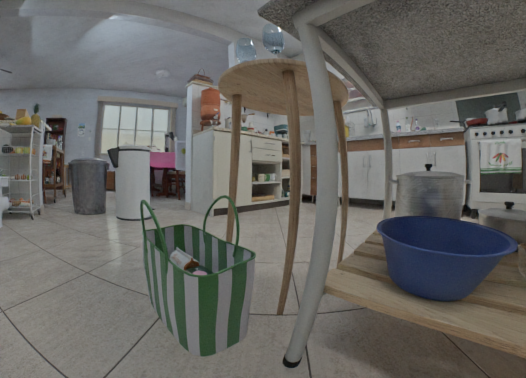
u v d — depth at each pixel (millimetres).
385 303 180
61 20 1926
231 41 2757
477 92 239
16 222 1136
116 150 1757
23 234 934
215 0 2081
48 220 1390
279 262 888
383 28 243
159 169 5560
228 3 2135
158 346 357
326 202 273
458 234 186
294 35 365
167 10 2213
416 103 469
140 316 476
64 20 1951
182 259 594
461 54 181
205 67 4218
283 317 466
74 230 1248
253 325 448
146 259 533
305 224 1578
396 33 238
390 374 156
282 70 520
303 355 296
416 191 336
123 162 1747
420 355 157
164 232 668
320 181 284
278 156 2475
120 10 1887
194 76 2391
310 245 1070
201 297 332
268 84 632
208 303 335
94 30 2421
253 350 345
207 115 2253
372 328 305
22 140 1447
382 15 210
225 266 541
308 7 258
